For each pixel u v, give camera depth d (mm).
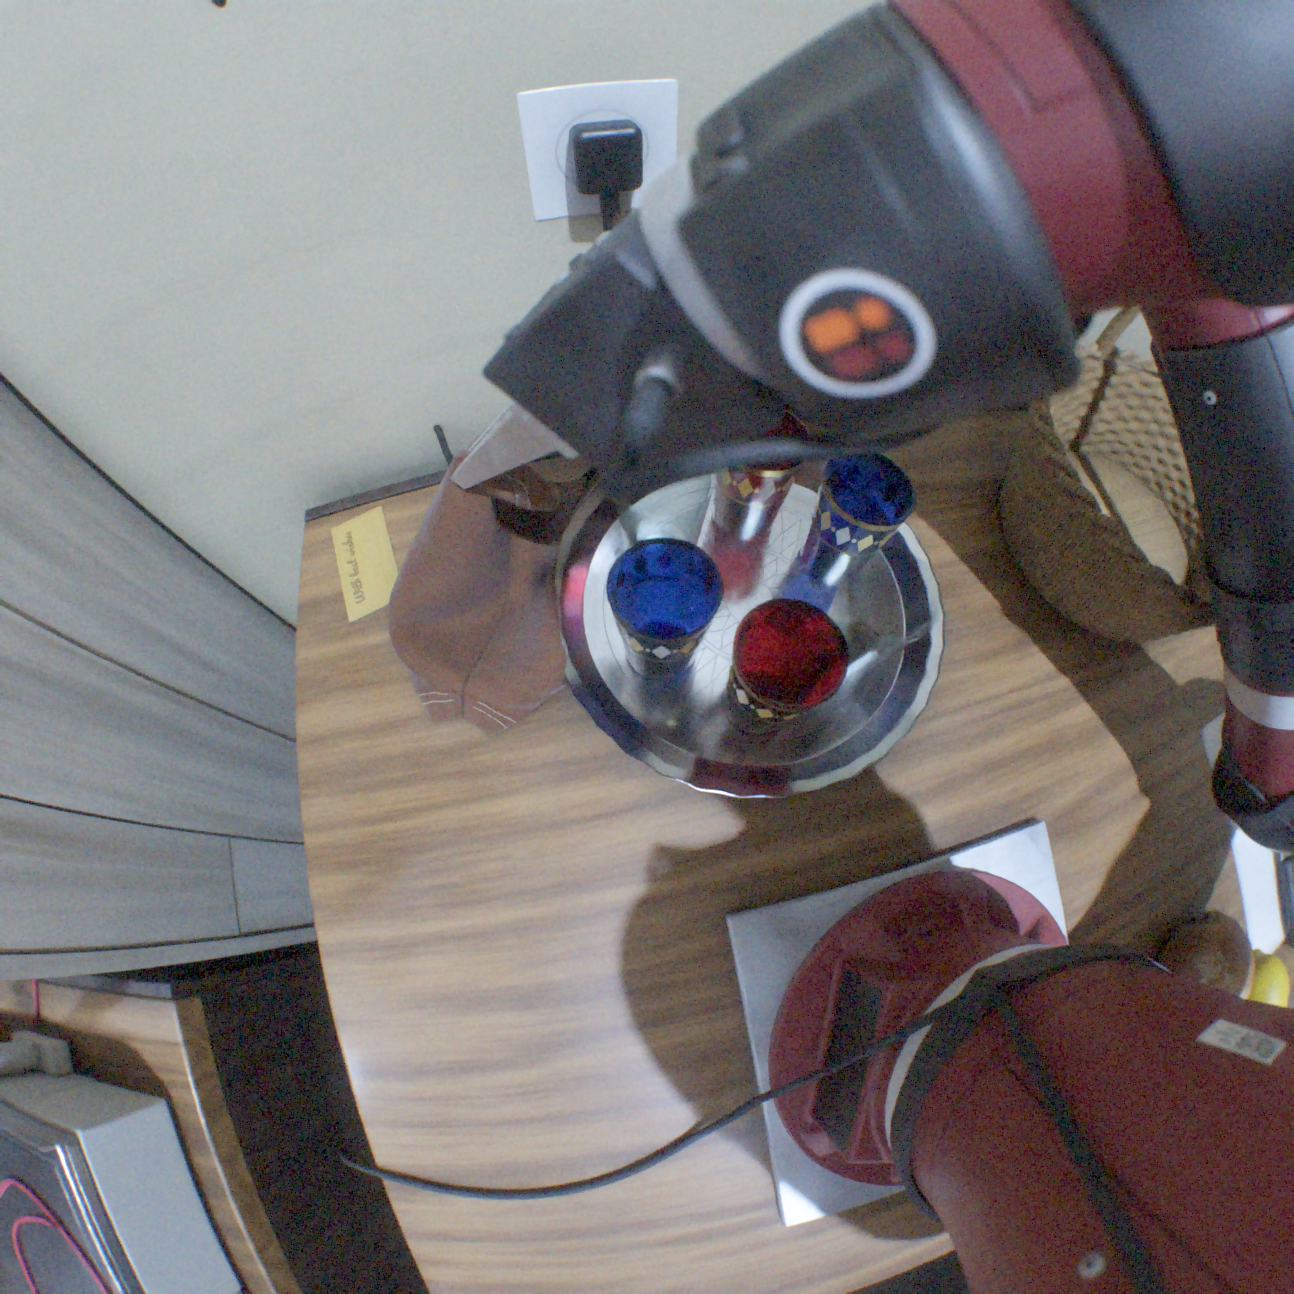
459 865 303
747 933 279
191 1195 183
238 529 416
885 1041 187
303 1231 239
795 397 87
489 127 189
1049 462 280
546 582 328
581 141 192
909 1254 196
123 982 257
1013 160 51
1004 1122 99
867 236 57
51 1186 99
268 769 487
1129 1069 80
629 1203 225
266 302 241
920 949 242
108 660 294
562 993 277
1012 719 329
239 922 373
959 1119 120
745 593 361
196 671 405
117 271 172
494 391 370
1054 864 293
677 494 389
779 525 380
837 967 261
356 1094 246
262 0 84
